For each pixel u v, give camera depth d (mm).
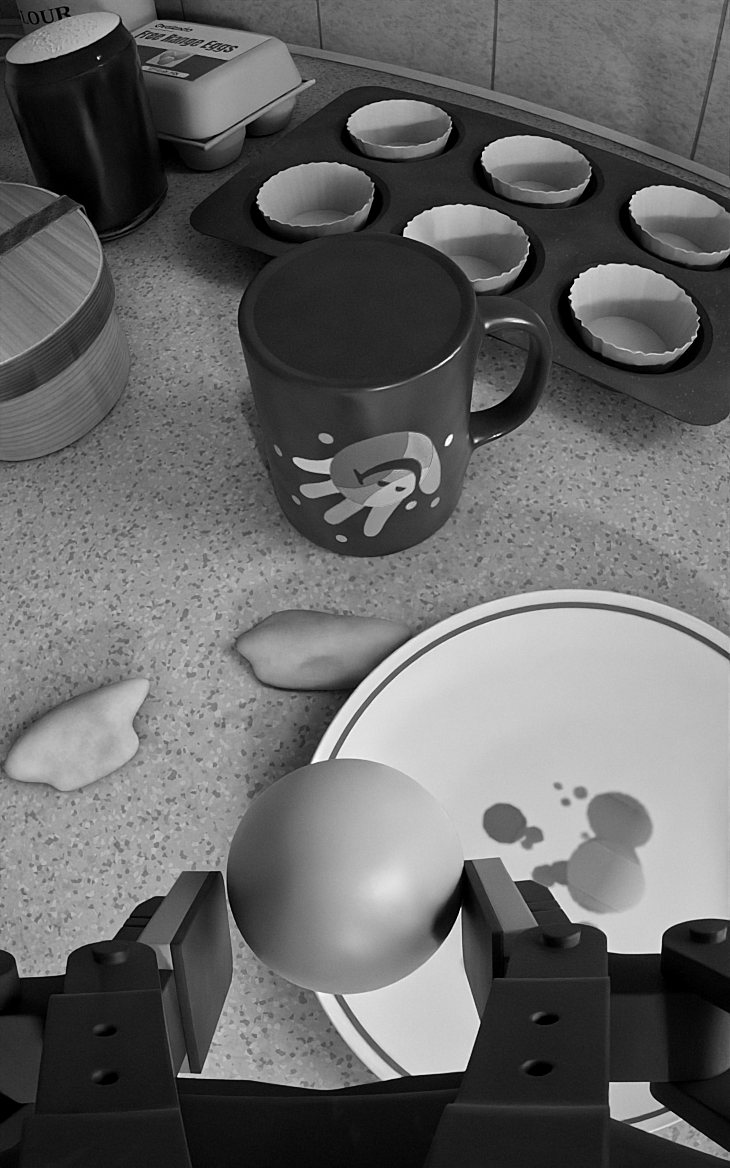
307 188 428
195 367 387
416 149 426
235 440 364
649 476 348
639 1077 86
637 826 269
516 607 299
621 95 453
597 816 272
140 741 298
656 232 426
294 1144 56
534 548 332
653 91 436
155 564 334
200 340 396
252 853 120
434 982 247
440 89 519
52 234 344
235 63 422
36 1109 50
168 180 472
